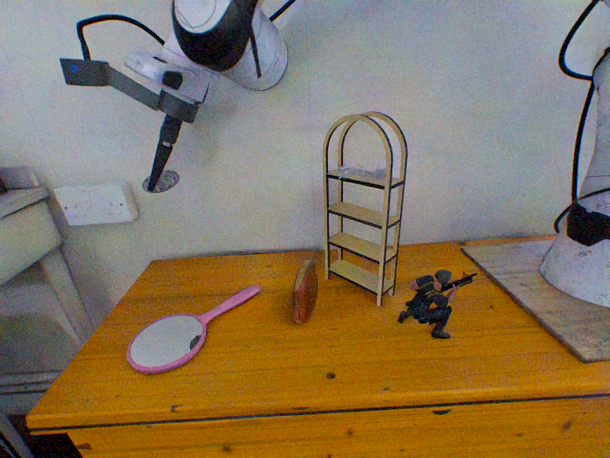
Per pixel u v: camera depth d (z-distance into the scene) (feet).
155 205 2.269
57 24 1.762
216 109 1.985
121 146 2.074
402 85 1.949
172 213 2.301
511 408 1.350
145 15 1.753
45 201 2.130
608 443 1.492
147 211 2.288
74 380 1.355
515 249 2.075
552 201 2.335
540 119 2.064
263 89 1.533
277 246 2.450
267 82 1.462
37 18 1.747
